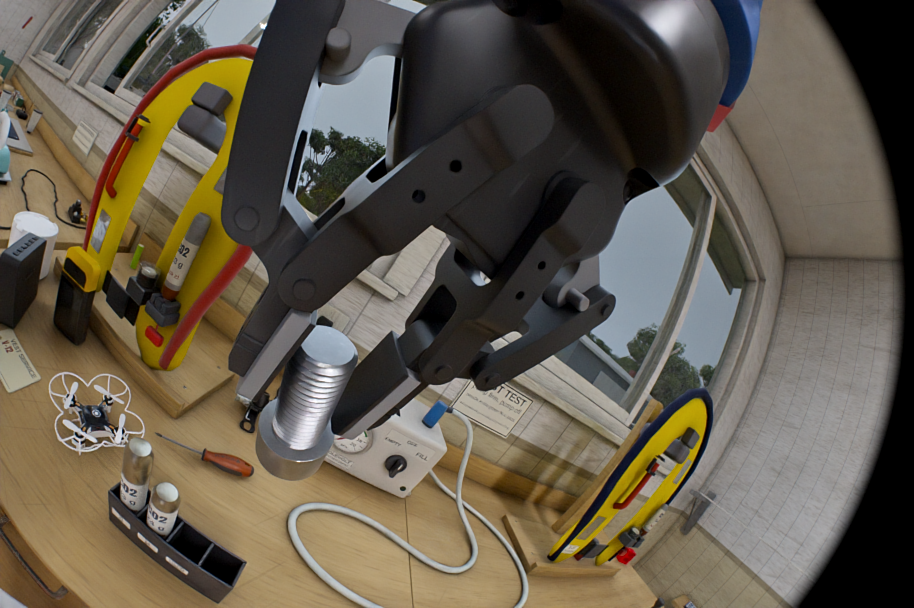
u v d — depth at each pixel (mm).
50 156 532
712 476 716
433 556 341
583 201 53
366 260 60
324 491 381
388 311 647
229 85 311
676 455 352
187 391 363
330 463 441
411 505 454
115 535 118
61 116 565
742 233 683
